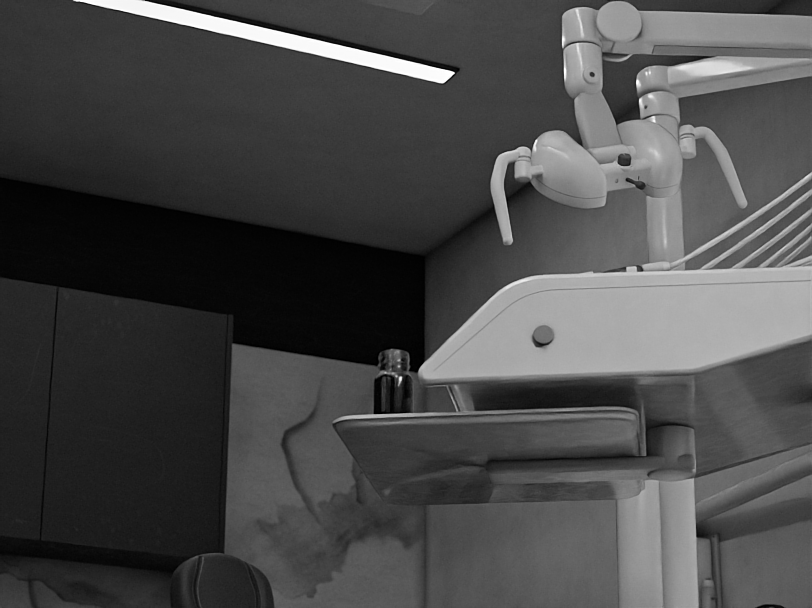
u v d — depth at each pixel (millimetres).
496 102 5212
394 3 4059
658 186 2951
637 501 2977
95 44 4898
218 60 4984
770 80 3295
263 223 6071
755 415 2329
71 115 5310
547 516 5309
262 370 5921
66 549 5294
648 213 3273
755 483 4242
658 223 3249
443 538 5880
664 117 3314
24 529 5056
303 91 5157
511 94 5163
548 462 2304
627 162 2931
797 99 4517
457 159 5581
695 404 2218
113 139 5464
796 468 4088
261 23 4775
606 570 4976
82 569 5458
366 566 5875
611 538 4979
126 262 5834
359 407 6036
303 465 5884
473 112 5274
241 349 5911
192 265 5934
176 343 5430
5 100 5218
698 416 2270
